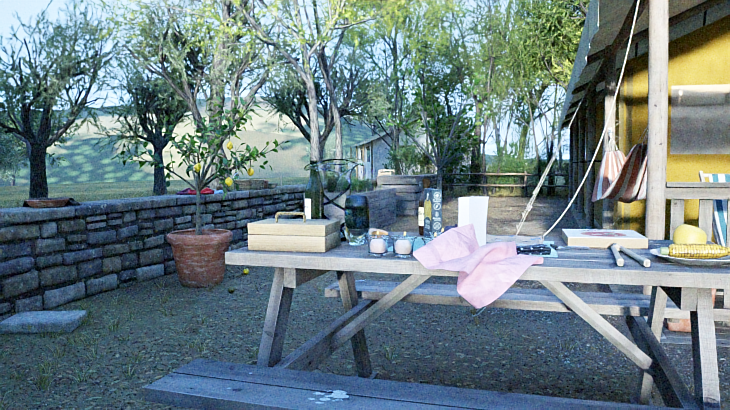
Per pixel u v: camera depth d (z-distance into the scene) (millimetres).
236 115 11236
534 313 4025
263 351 1814
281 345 1883
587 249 1931
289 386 1547
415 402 1445
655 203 3386
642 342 2141
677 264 1631
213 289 4848
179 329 3575
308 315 4000
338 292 2768
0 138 38496
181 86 11345
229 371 1656
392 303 2127
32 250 4029
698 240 1829
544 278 1620
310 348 2010
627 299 2510
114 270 4792
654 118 3366
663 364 1795
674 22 5857
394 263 1747
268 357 1802
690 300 1538
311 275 2009
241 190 7072
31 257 4000
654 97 3360
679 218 3419
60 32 12930
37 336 3438
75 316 3675
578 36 16722
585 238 1987
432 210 2100
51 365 2967
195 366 1696
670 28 6506
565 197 18176
